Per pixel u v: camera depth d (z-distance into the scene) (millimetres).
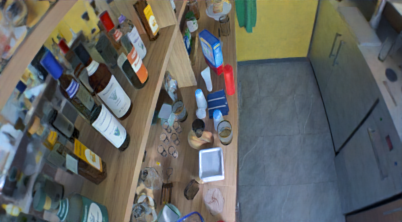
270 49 2034
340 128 1208
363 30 907
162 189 790
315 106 1679
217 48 952
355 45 896
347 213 1070
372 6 1005
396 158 540
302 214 1232
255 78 2126
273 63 2162
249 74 2187
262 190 1461
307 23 1647
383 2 722
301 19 1636
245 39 2004
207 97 1013
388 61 724
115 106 509
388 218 546
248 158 1657
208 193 736
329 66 1380
